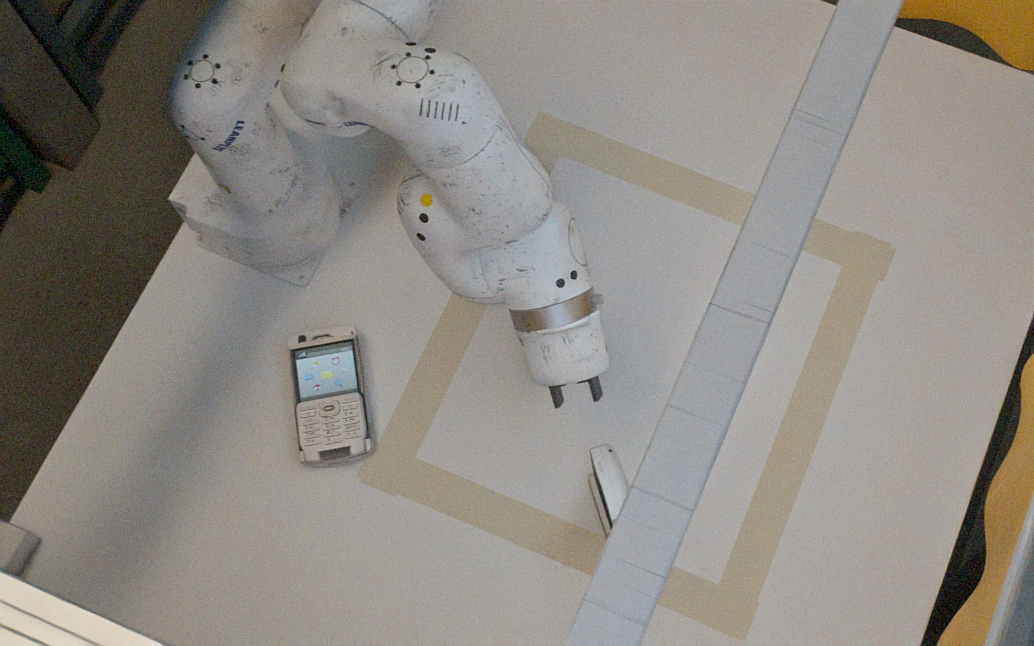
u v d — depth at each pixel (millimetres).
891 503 1334
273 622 1296
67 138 2427
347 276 1416
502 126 1056
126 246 2433
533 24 1519
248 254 1391
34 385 2345
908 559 1315
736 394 758
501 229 1118
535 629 1293
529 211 1116
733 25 1518
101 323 2384
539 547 1319
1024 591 737
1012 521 1220
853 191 1448
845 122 816
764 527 1326
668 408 756
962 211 1440
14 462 2299
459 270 1175
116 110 2526
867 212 1440
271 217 1352
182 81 1174
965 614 1227
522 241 1184
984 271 1417
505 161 1068
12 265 2421
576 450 1353
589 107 1483
